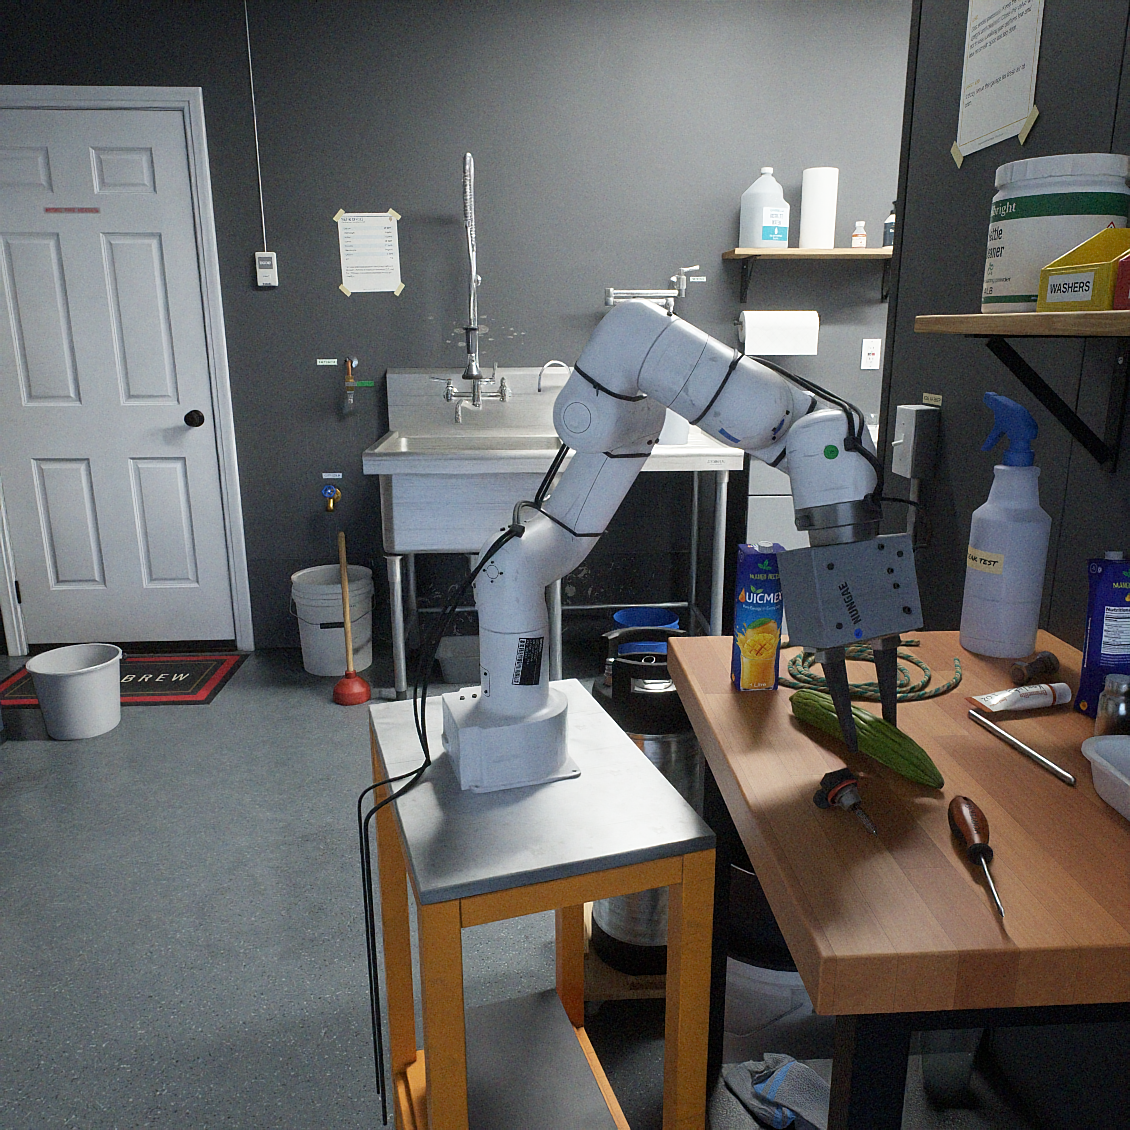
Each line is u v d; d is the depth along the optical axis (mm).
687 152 3389
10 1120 1529
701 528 3748
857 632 809
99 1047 1683
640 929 1712
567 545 1062
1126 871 668
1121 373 1030
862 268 3528
